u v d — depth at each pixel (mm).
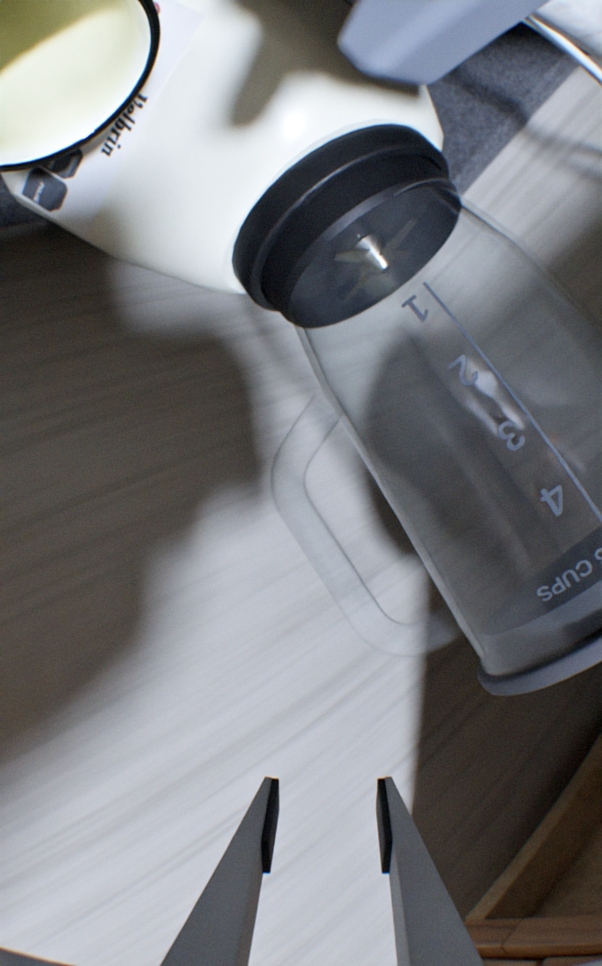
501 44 340
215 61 215
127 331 376
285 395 412
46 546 289
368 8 76
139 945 214
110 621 286
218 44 211
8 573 273
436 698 351
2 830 215
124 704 270
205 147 241
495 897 256
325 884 265
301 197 242
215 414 377
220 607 317
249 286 286
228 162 242
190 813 257
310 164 240
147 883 231
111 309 379
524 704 381
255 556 342
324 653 332
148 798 253
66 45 187
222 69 217
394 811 150
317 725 309
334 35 229
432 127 271
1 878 204
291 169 243
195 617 308
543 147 374
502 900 252
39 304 355
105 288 385
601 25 88
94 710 262
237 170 243
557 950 188
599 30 90
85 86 190
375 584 371
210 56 214
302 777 291
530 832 333
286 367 426
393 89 248
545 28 231
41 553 286
